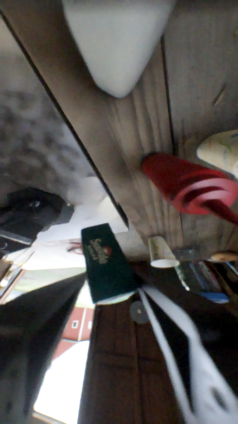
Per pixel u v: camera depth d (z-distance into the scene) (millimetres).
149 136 197
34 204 303
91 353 1681
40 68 149
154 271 2428
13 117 212
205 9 115
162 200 301
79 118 185
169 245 476
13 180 315
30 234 301
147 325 1750
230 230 379
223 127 183
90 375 1525
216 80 148
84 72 149
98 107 174
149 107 170
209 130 187
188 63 140
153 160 181
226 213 75
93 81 155
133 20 58
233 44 129
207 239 427
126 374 1483
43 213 320
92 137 203
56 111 202
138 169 242
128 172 248
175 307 52
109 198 343
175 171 113
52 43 135
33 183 319
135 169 242
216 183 87
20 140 240
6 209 396
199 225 369
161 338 63
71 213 392
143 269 2529
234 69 141
